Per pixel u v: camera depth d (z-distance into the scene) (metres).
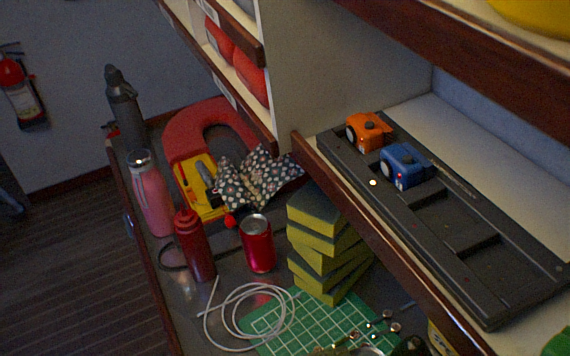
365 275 1.029
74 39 2.305
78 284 2.229
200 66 2.646
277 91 0.681
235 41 0.703
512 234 0.536
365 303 0.979
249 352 0.930
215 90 2.765
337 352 0.859
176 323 0.996
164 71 2.577
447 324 0.485
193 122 1.450
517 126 0.660
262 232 0.991
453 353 0.833
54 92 2.403
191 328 0.983
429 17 0.343
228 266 1.089
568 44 0.324
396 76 0.757
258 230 0.995
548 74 0.269
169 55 2.540
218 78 0.895
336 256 0.929
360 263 1.004
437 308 0.492
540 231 0.568
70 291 2.205
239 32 0.671
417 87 0.788
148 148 1.454
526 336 0.476
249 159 1.312
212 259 1.049
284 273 1.057
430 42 0.352
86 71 2.410
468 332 0.459
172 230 1.173
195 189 1.260
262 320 0.973
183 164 1.342
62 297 2.185
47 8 2.185
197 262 1.019
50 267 2.326
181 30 1.065
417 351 0.774
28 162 2.547
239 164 1.341
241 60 0.806
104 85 2.486
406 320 0.941
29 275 2.304
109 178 2.775
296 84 0.688
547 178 0.629
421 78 0.781
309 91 0.704
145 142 1.443
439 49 0.345
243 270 1.076
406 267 0.525
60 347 1.996
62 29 2.259
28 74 2.255
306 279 0.970
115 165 1.374
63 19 2.237
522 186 0.624
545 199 0.603
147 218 1.141
